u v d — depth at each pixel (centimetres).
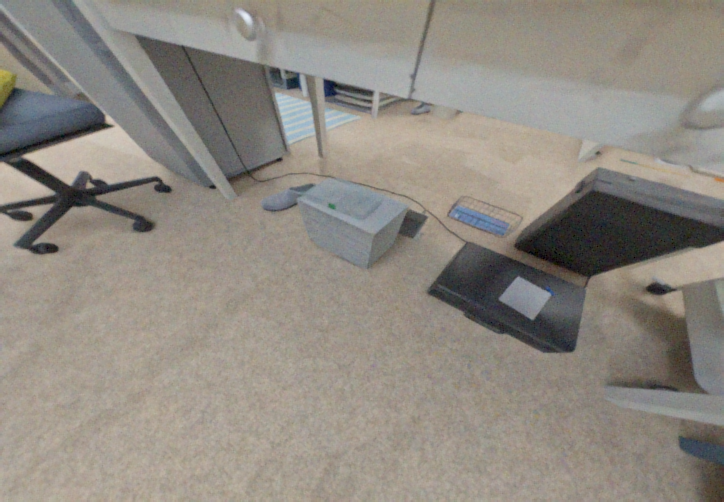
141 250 79.3
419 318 68.2
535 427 52.2
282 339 62.0
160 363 56.6
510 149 149.5
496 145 152.5
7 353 56.3
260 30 29.7
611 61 17.0
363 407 52.9
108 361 56.3
